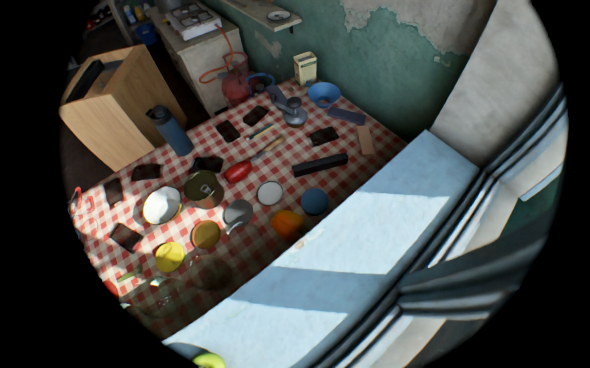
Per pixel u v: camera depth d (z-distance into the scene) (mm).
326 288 397
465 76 491
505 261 147
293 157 830
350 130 912
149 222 617
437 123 623
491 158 536
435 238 433
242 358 321
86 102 993
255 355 325
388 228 466
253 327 355
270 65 1553
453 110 562
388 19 681
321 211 689
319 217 690
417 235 455
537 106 391
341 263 425
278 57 1396
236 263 605
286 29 1160
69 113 1014
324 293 392
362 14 747
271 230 665
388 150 848
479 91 482
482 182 507
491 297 149
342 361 295
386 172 552
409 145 604
